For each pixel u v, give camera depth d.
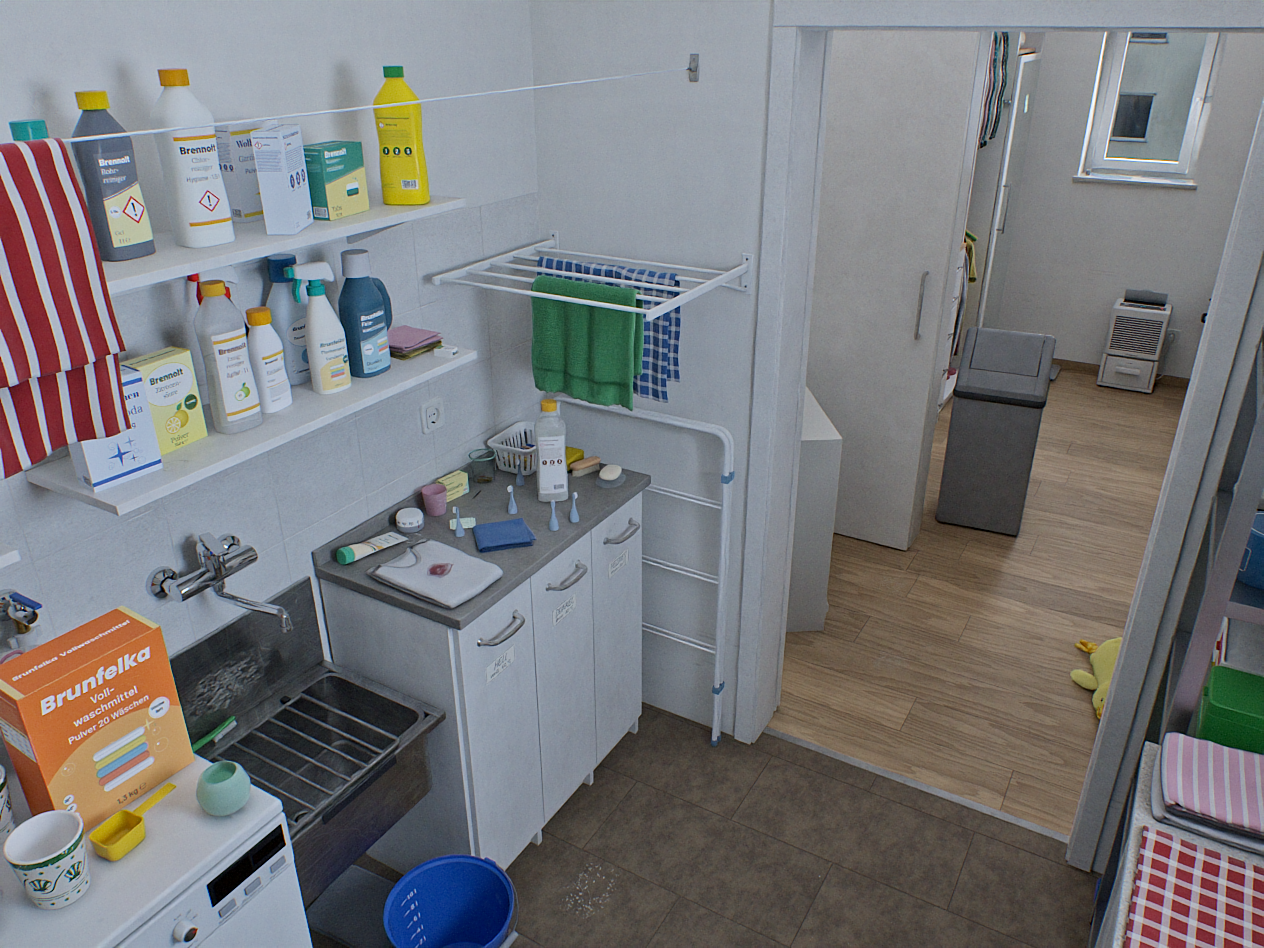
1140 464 4.787
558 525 2.362
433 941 2.296
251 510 2.004
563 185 2.562
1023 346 3.918
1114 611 3.611
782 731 3.016
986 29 1.917
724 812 2.710
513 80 2.423
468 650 2.080
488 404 2.629
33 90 1.463
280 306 1.873
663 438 2.707
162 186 1.678
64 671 1.271
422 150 1.899
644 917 2.395
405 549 2.259
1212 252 5.442
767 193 2.267
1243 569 1.559
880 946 2.317
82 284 1.108
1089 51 5.383
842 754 2.918
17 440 1.106
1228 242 1.843
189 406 1.659
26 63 1.446
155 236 1.662
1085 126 5.531
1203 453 1.993
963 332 5.695
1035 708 3.109
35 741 1.252
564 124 2.491
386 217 1.813
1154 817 1.489
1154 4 1.752
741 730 2.955
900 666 3.314
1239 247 1.826
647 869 2.530
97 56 1.534
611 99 2.396
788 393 2.539
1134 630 2.208
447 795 2.269
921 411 3.748
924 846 2.595
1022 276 6.013
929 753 2.922
